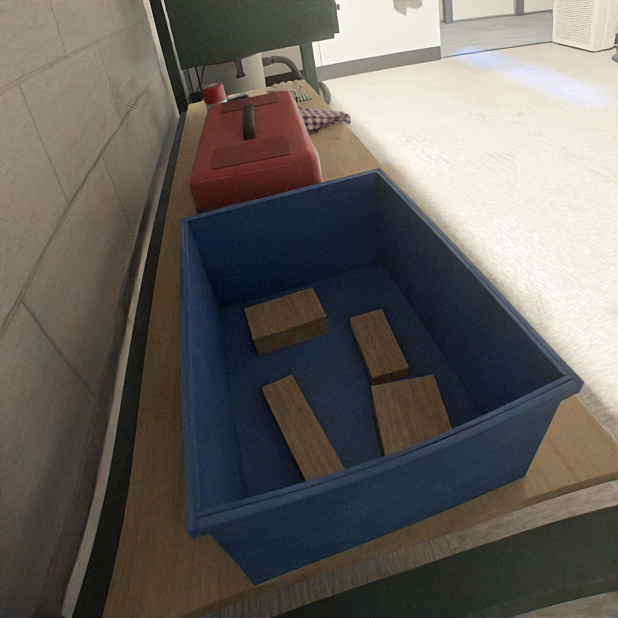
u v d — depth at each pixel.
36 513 0.318
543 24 3.253
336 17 1.163
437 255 0.411
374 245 0.602
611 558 0.280
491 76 2.060
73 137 0.631
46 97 0.553
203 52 1.142
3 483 0.293
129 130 0.976
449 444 0.215
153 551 0.306
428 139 1.487
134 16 1.256
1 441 0.300
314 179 0.616
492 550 0.289
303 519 0.233
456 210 1.066
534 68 2.095
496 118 1.559
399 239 0.516
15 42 0.480
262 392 0.447
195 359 0.327
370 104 1.933
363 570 0.413
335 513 0.240
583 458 0.313
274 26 1.144
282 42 1.169
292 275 0.591
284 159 0.607
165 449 0.394
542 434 0.269
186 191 0.957
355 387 0.433
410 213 0.460
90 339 0.519
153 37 1.538
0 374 0.321
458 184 1.178
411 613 0.268
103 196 0.714
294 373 0.466
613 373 0.560
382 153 1.447
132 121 1.020
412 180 1.247
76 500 0.371
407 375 0.431
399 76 2.290
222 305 0.587
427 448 0.216
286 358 0.488
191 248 0.482
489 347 0.333
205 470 0.239
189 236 0.492
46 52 0.574
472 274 0.344
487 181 1.162
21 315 0.379
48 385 0.387
